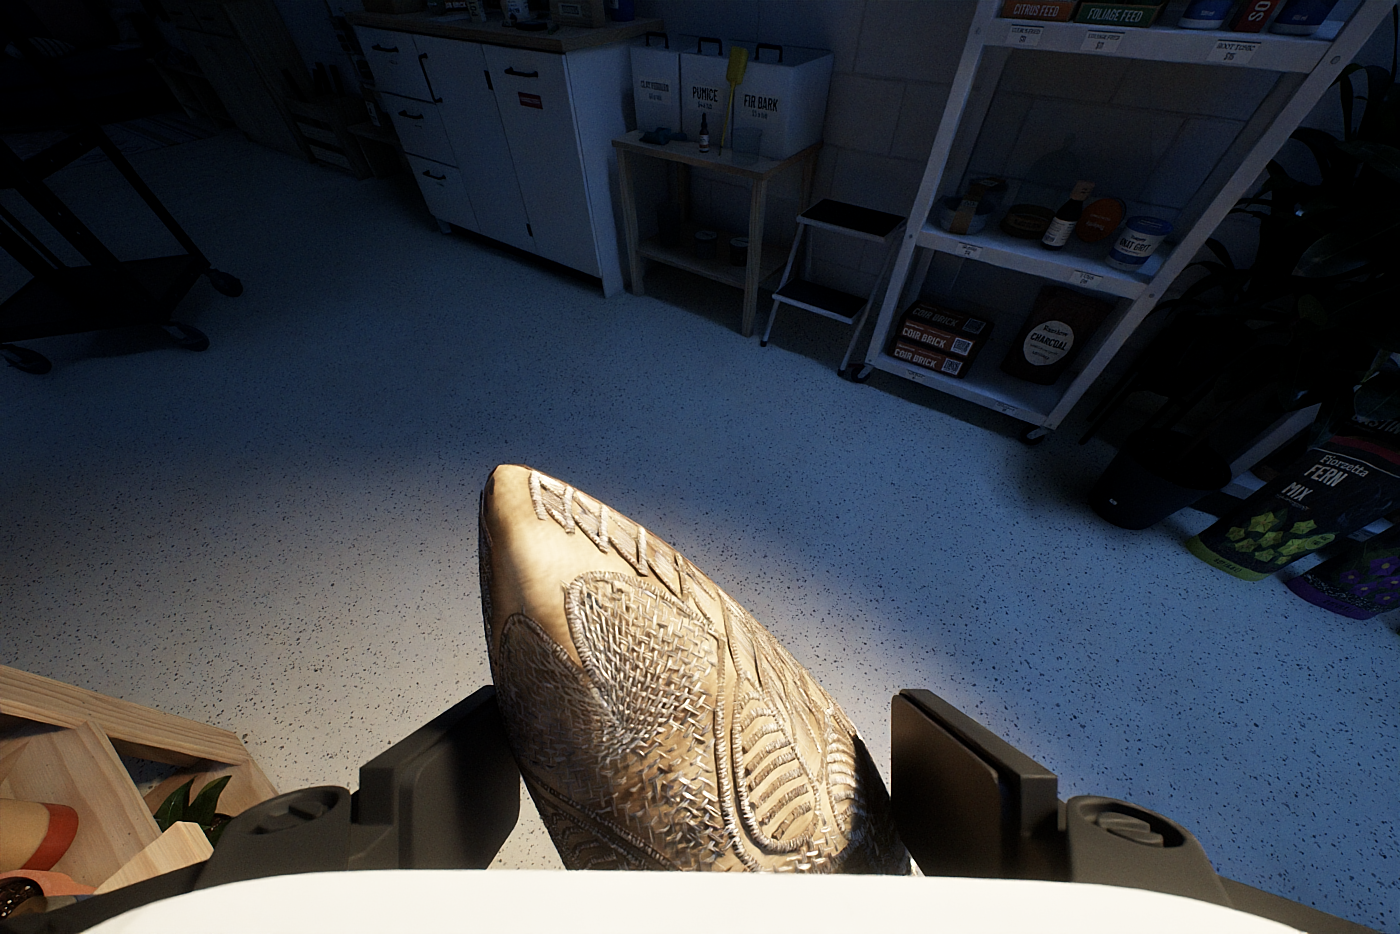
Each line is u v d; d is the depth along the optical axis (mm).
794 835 77
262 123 3616
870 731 1096
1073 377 1685
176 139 4037
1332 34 901
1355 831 970
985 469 1601
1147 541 1414
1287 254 1177
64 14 4082
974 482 1565
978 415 1770
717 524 1469
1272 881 922
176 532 1469
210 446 1706
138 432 1756
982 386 1658
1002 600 1299
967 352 1596
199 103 4331
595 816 72
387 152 3365
